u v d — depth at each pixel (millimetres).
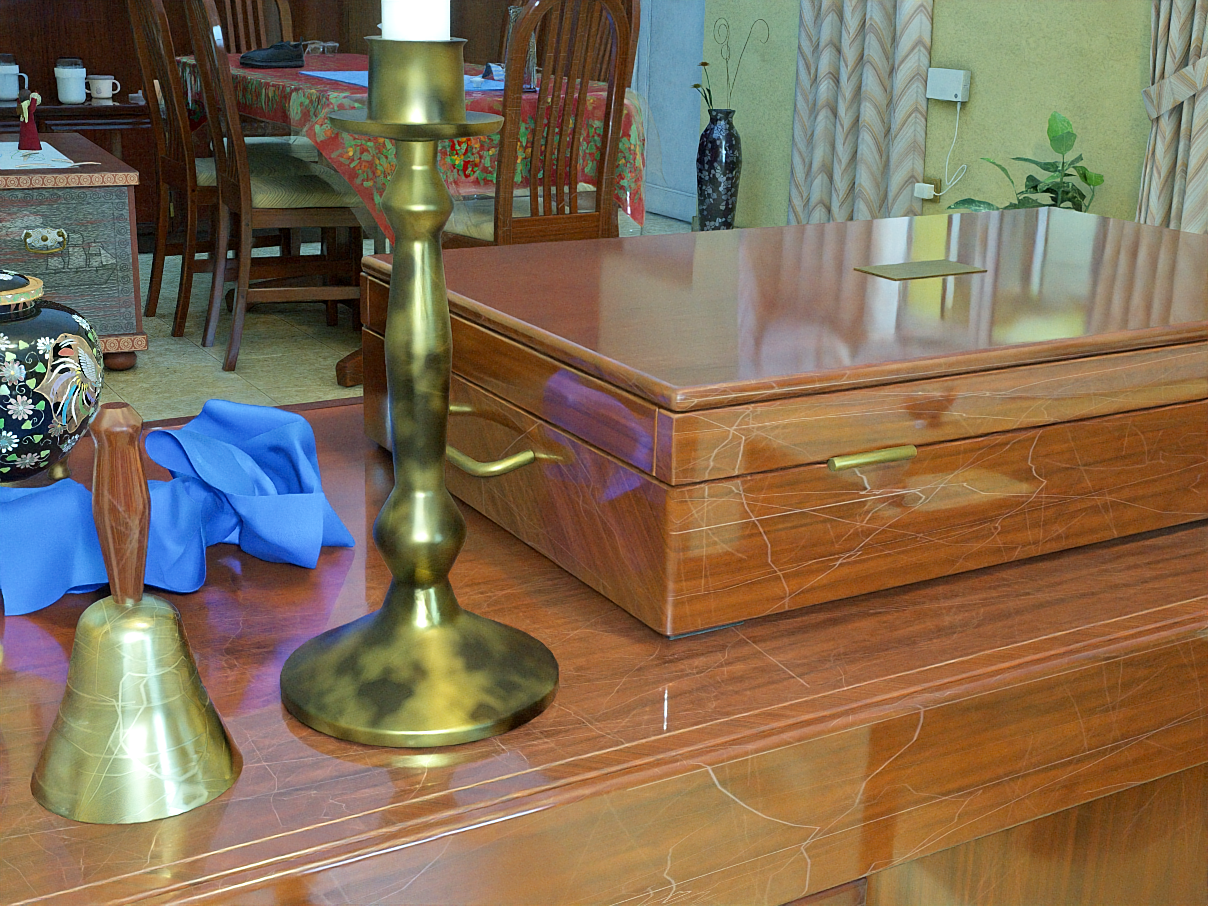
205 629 577
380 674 506
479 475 636
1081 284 753
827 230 891
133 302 4090
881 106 5388
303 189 4161
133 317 4101
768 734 509
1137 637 593
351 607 601
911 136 5292
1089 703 584
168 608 461
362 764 483
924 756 545
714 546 569
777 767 509
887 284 739
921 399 602
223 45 3951
